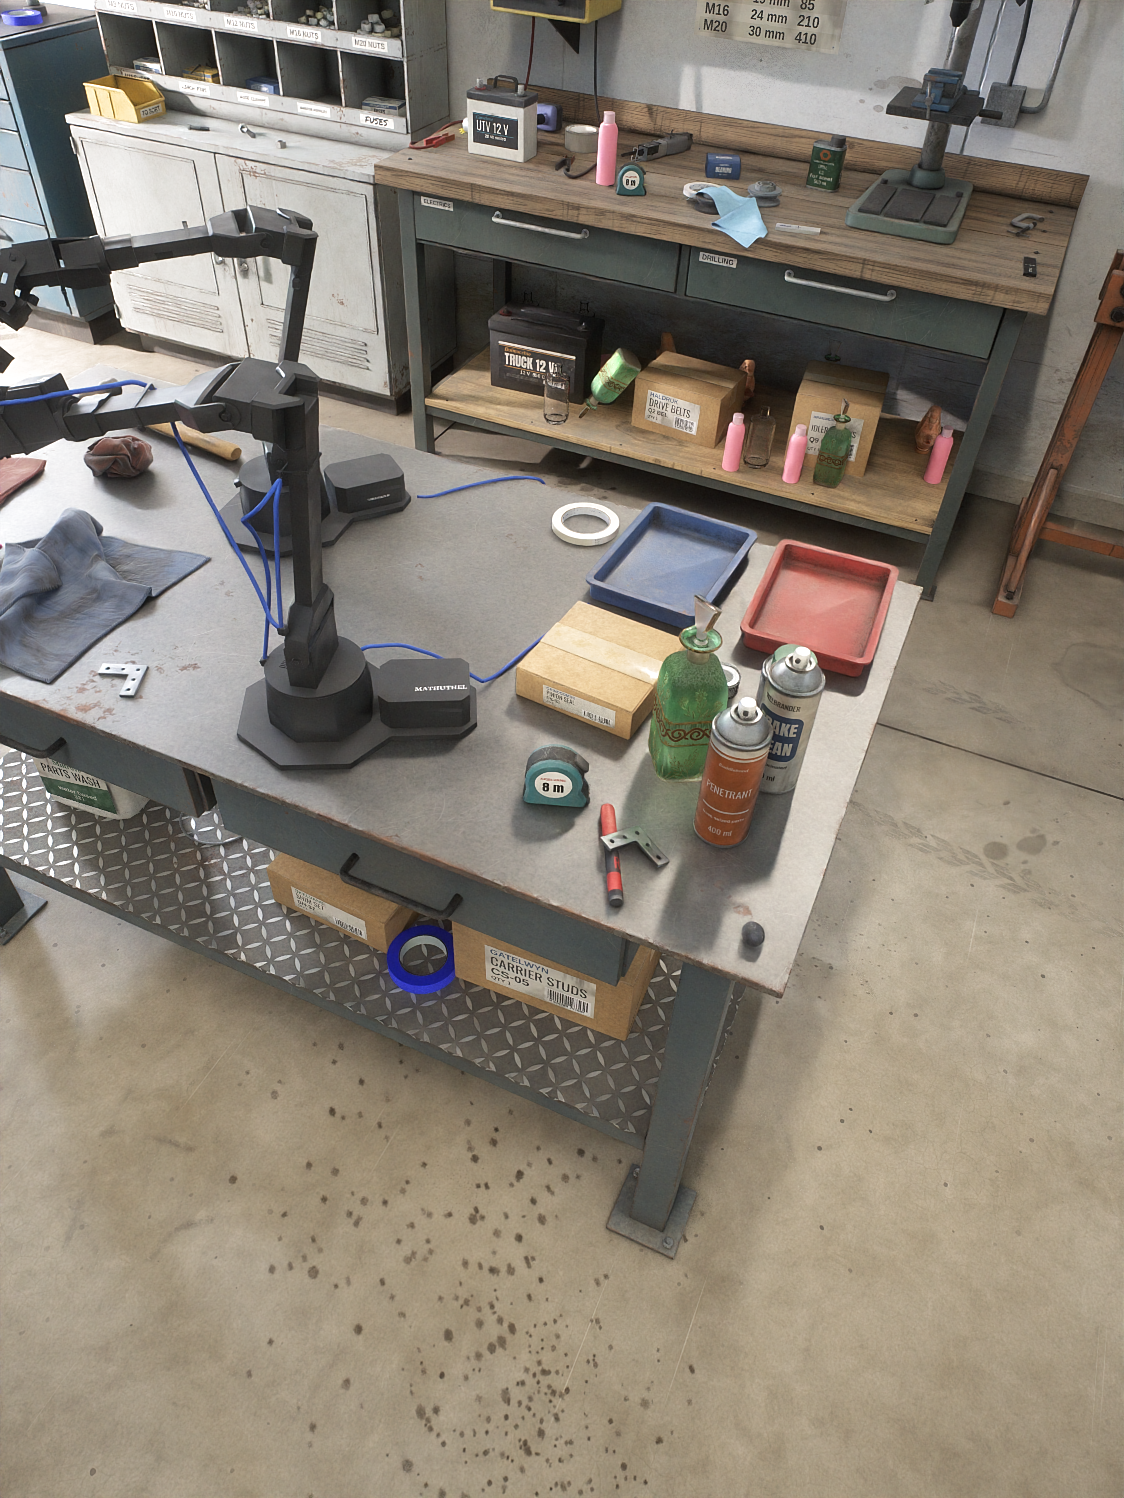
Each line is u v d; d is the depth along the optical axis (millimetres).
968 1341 1644
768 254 2589
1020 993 2106
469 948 1652
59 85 3510
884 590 1586
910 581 3110
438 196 2892
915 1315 1667
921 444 3173
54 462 1761
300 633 1202
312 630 1210
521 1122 1868
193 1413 1530
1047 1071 1985
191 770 1406
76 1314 1617
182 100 3461
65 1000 2003
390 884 1357
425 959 1751
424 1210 1751
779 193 2728
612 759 1314
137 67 3516
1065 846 2394
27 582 1456
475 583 1567
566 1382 1579
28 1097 1862
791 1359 1615
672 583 1582
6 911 2101
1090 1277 1720
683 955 1110
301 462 1073
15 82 3364
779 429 3298
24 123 3439
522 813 1243
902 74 2859
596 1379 1584
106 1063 1915
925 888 2288
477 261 3721
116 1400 1538
